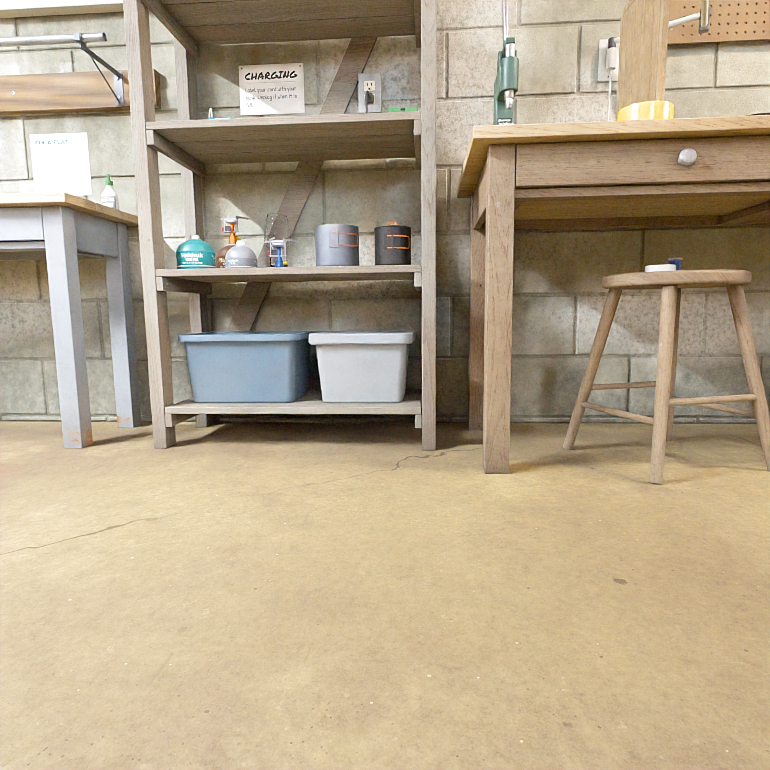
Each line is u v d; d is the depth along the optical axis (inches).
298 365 64.86
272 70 70.35
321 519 40.62
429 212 56.90
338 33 67.18
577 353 72.36
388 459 56.91
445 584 30.74
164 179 73.34
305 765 18.57
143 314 76.05
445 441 64.49
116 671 23.58
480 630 26.28
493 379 50.10
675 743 19.32
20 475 52.77
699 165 46.43
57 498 46.00
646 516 40.46
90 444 64.70
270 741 19.62
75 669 23.75
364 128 58.44
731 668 23.31
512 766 18.43
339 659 24.21
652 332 71.30
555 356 72.90
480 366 68.97
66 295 60.79
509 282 48.84
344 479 50.28
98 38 62.58
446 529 38.48
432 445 60.19
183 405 62.90
